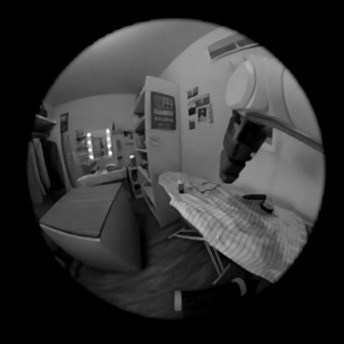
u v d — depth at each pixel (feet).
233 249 0.496
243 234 0.593
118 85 2.896
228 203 1.143
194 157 2.568
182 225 3.583
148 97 1.849
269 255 0.224
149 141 2.278
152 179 2.632
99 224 0.916
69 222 0.640
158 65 2.125
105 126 4.078
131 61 1.503
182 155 3.024
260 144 0.340
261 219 0.672
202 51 0.929
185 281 1.194
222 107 1.439
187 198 1.380
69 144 2.639
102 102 3.342
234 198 1.230
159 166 2.674
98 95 2.939
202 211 1.067
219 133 1.718
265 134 0.301
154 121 2.162
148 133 2.196
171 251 2.335
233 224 0.764
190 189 1.656
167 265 1.780
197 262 1.830
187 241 2.744
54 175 1.318
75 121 2.556
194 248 2.404
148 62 1.823
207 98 1.632
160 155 2.600
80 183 2.855
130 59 1.370
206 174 2.317
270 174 0.959
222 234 0.670
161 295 0.704
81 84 1.258
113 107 3.960
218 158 1.904
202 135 2.131
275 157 0.838
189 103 2.140
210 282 1.021
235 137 0.385
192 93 1.916
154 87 1.819
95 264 0.815
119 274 1.091
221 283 0.877
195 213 1.025
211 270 1.434
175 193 1.544
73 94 1.432
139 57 1.404
